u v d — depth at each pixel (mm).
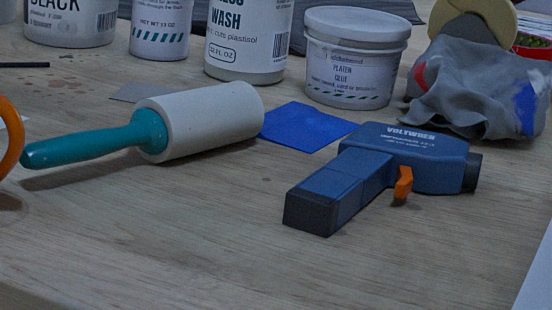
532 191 720
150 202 623
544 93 817
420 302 526
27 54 933
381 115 876
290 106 854
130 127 671
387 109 897
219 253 562
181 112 687
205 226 597
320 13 914
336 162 666
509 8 1098
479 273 570
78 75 886
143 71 927
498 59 855
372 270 562
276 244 584
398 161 692
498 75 838
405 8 1599
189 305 494
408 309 516
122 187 641
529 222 658
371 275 555
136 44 972
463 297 536
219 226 600
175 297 501
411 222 640
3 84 828
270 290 523
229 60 915
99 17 982
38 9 966
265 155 739
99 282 505
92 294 491
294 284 533
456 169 688
